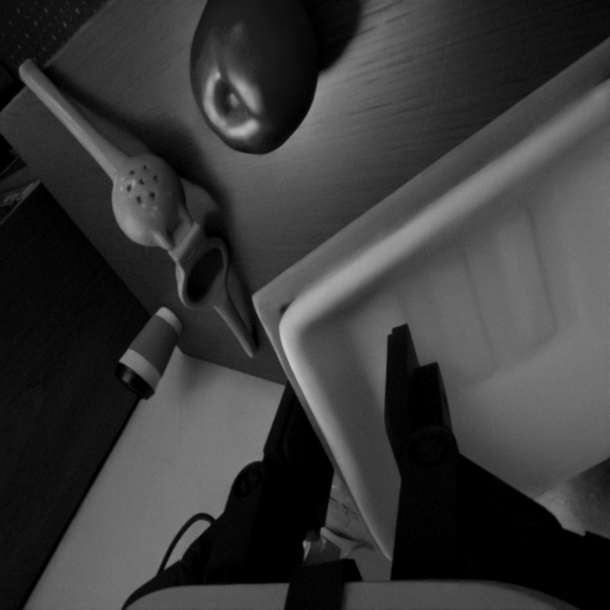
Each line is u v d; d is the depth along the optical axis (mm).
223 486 496
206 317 499
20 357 524
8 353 512
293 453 106
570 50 134
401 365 102
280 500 100
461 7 142
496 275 121
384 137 195
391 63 169
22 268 520
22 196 757
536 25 134
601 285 114
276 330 109
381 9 156
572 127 82
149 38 229
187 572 94
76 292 582
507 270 120
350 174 223
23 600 559
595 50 90
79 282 585
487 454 122
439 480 72
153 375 516
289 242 298
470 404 133
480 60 150
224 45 142
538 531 61
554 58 138
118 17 230
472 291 120
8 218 502
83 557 547
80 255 584
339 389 110
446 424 95
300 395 116
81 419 600
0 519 515
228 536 89
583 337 125
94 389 615
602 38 127
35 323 538
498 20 139
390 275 111
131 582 483
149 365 511
